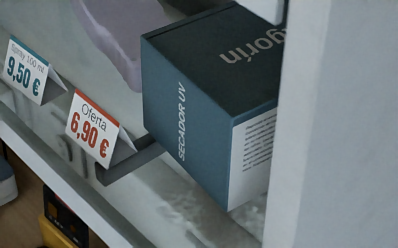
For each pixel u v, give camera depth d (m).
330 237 0.369
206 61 0.504
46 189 0.924
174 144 0.546
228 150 0.481
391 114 0.341
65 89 0.612
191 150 0.526
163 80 0.521
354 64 0.292
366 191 0.369
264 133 0.491
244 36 0.526
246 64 0.503
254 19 0.542
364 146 0.339
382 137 0.348
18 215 1.054
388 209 0.404
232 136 0.473
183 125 0.522
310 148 0.304
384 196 0.390
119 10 0.651
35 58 0.592
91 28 0.649
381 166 0.365
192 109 0.501
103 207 0.534
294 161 0.313
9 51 0.613
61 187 0.546
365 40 0.288
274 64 0.503
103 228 0.519
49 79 0.623
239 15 0.545
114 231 0.506
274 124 0.492
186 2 0.712
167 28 0.531
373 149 0.348
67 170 0.560
